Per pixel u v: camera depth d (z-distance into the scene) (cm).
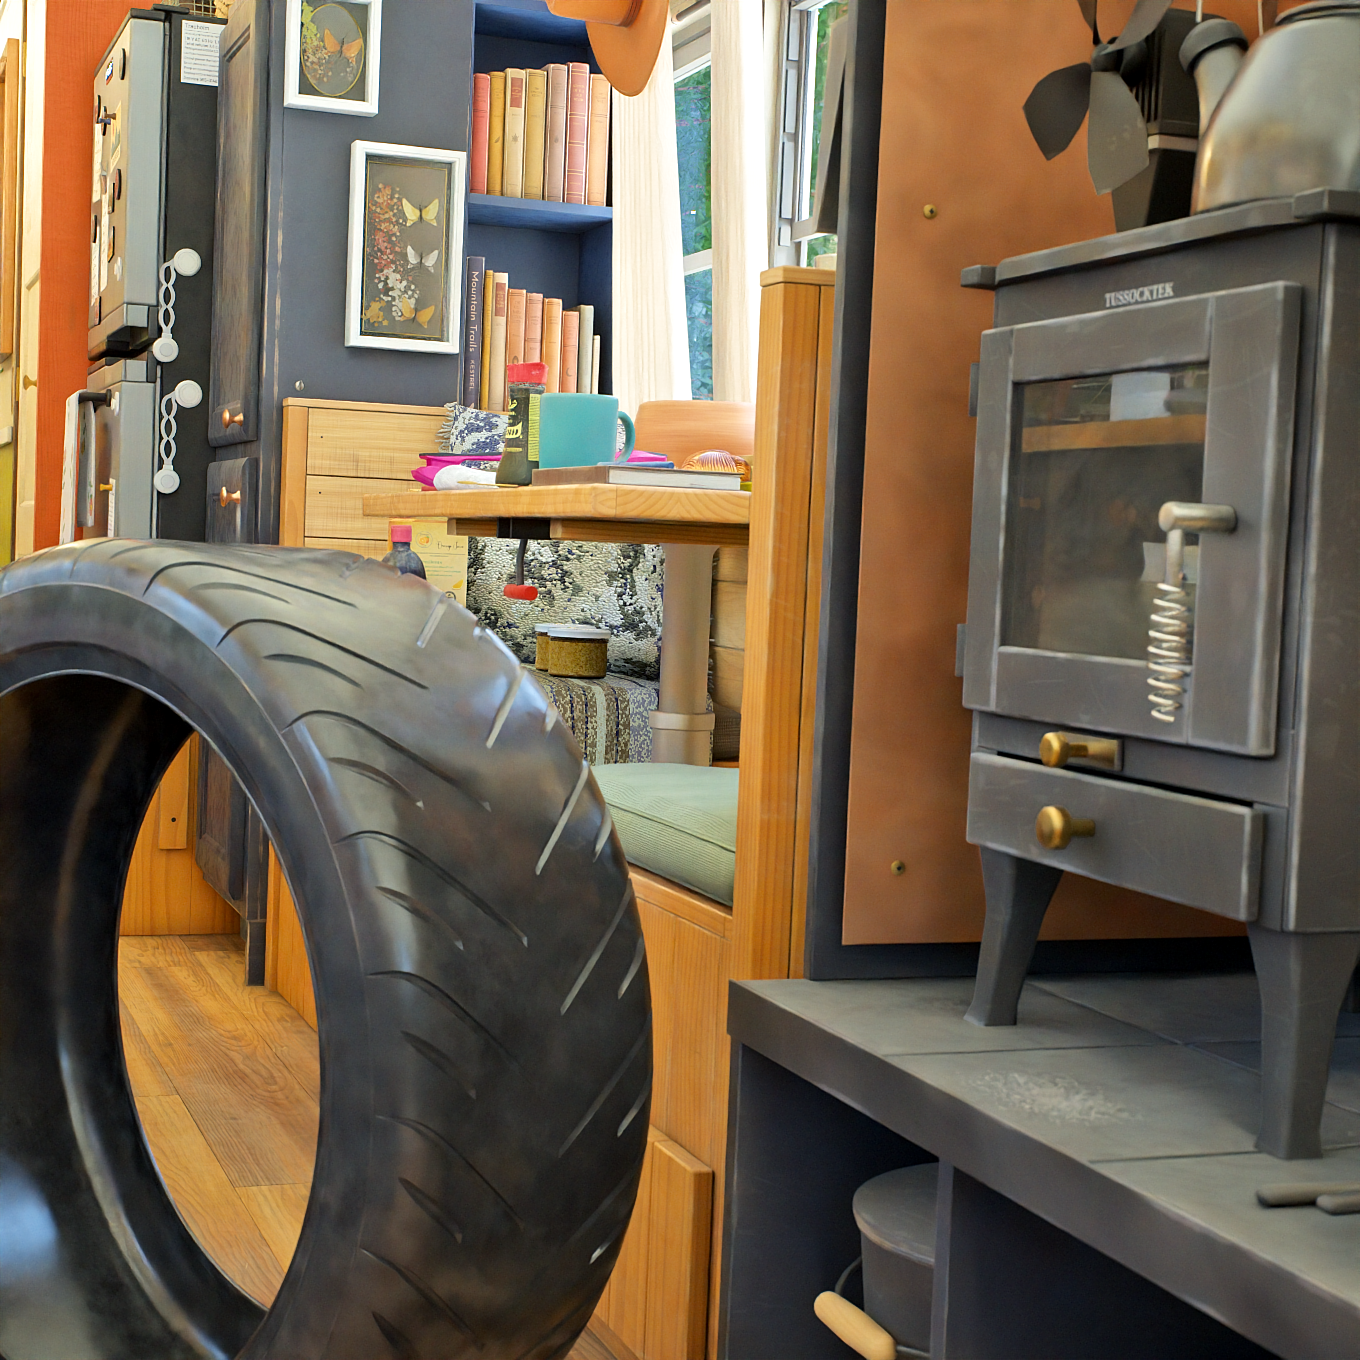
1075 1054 129.6
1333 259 105.4
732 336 300.5
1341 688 107.2
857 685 144.6
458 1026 130.9
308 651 137.6
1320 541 106.2
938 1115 119.5
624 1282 182.0
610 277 354.8
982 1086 120.3
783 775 160.2
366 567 154.9
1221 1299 95.1
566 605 320.1
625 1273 181.8
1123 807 118.9
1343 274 105.6
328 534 333.7
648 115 328.0
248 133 337.1
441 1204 130.6
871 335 143.3
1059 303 128.6
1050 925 150.9
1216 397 111.0
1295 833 107.0
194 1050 295.3
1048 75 134.7
